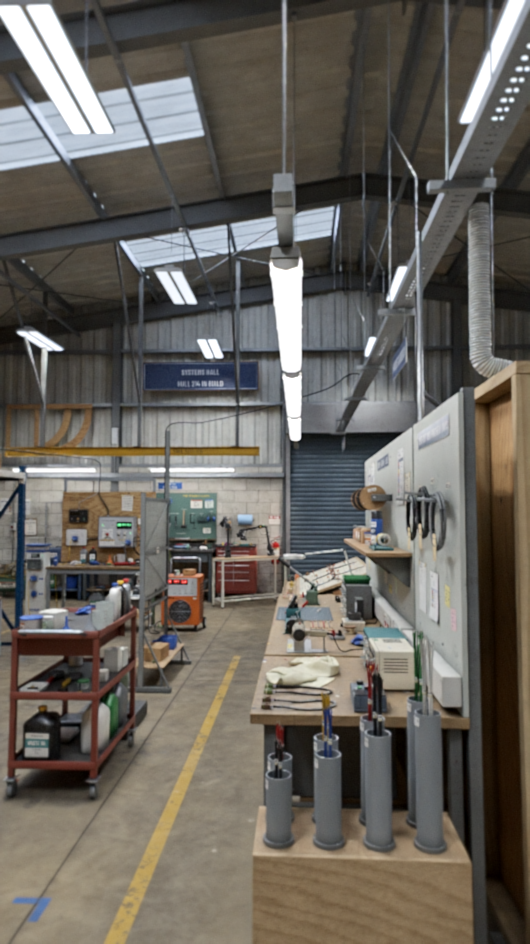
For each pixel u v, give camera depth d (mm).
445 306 12226
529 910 2156
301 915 1803
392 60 6837
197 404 12196
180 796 3608
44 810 3450
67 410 12303
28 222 9097
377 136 8191
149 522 5997
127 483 12140
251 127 7665
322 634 3117
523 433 2245
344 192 8761
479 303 2834
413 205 8708
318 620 4016
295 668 2690
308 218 10349
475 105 4463
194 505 12026
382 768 1859
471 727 2146
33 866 2915
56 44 3897
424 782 1854
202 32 5437
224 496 12028
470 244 2877
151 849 3051
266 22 5434
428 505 2508
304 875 1809
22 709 5190
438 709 2228
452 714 2175
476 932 2109
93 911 2590
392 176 8672
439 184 2696
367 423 11665
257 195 8823
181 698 5479
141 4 5430
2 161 7697
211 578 11275
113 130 4756
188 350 12265
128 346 12508
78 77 4186
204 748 4331
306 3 5394
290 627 3542
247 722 4861
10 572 11682
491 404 2842
